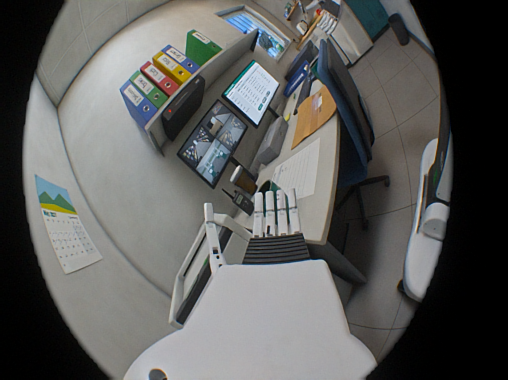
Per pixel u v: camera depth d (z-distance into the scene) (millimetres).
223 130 858
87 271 199
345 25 1100
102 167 619
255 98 1024
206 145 796
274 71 1446
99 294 185
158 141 743
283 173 591
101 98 683
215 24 1338
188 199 817
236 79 1006
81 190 495
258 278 56
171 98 643
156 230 696
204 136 804
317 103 590
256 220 209
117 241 565
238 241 369
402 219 308
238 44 1000
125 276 428
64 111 444
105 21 550
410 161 340
